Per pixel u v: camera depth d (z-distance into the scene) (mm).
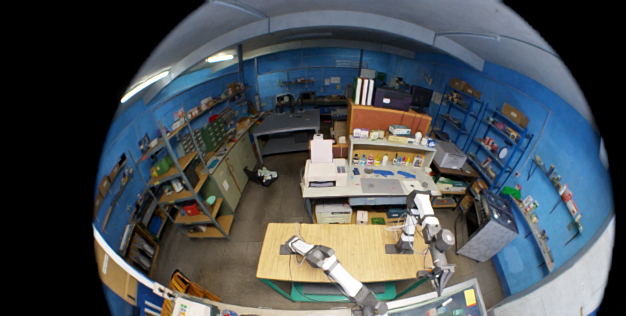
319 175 1434
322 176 1443
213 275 1562
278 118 2857
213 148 1666
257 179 2341
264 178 2587
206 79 2259
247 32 776
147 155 540
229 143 1917
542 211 1109
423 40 1219
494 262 2027
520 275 1435
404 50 3066
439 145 1843
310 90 4090
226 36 653
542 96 546
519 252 1518
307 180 1459
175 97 672
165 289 488
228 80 1686
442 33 940
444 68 2330
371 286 1547
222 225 1915
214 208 1630
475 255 1914
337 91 4263
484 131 1977
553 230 912
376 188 1605
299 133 3002
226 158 1814
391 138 1557
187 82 1524
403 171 1843
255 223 2147
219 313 650
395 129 1452
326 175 1443
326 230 1075
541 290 746
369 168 1787
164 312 598
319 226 1089
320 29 1701
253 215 2229
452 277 1894
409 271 943
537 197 1183
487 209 1533
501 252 1891
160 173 852
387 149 1818
